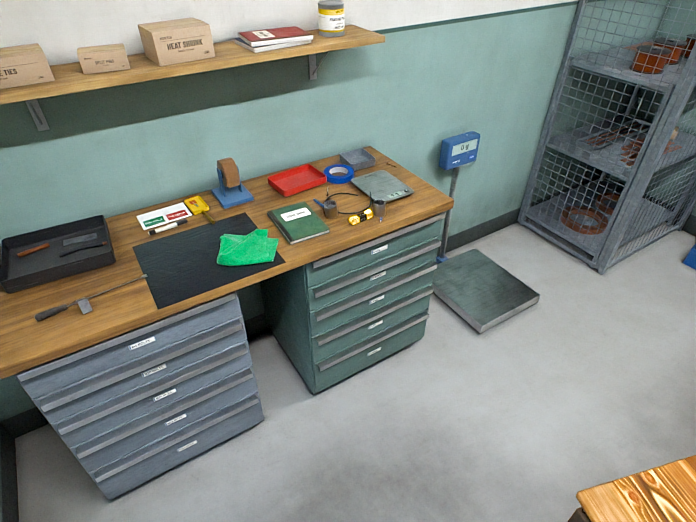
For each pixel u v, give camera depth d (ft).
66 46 4.256
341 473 5.914
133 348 4.347
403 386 6.968
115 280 4.441
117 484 5.282
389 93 6.557
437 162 7.911
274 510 5.556
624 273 9.070
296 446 6.205
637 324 7.985
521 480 5.844
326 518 5.485
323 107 6.094
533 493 5.716
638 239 9.975
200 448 5.761
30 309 4.128
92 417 4.431
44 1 4.001
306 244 4.905
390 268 5.869
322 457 6.083
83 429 4.562
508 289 8.310
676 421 6.504
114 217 5.317
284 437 6.308
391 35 6.060
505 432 6.369
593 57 8.296
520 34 7.326
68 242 4.882
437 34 6.452
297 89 5.750
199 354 4.865
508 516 5.504
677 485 3.105
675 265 9.269
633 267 9.218
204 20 4.761
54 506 5.591
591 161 8.470
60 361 3.906
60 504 5.610
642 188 7.796
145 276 4.460
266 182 5.974
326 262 5.033
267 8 5.033
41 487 5.772
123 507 5.583
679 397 6.817
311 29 5.429
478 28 6.794
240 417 5.862
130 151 5.070
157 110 4.990
